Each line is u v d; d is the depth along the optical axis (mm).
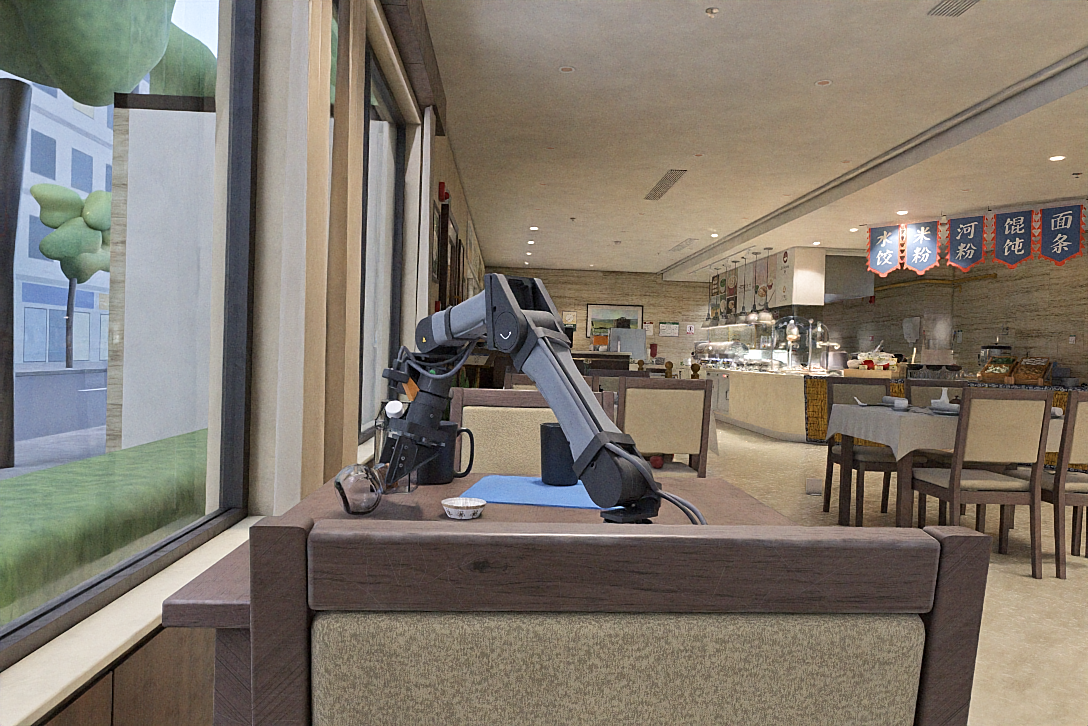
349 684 423
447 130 6148
